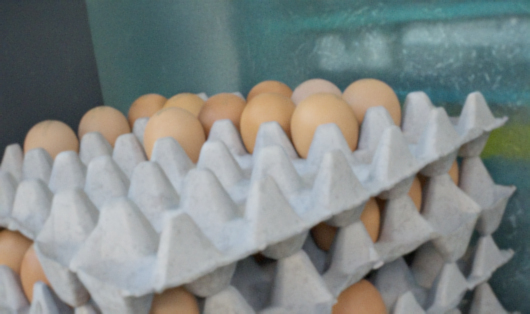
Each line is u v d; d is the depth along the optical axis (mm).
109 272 302
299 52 758
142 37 4119
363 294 386
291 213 319
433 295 433
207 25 4424
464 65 600
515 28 550
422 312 406
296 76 772
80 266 297
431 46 622
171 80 4285
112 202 309
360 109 460
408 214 414
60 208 343
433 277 487
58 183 449
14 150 526
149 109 576
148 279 294
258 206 306
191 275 275
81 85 602
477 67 590
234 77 1430
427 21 618
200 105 545
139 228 308
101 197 411
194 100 545
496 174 589
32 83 569
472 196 478
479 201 477
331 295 342
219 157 408
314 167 405
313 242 420
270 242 304
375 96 460
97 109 553
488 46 576
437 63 622
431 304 431
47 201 383
